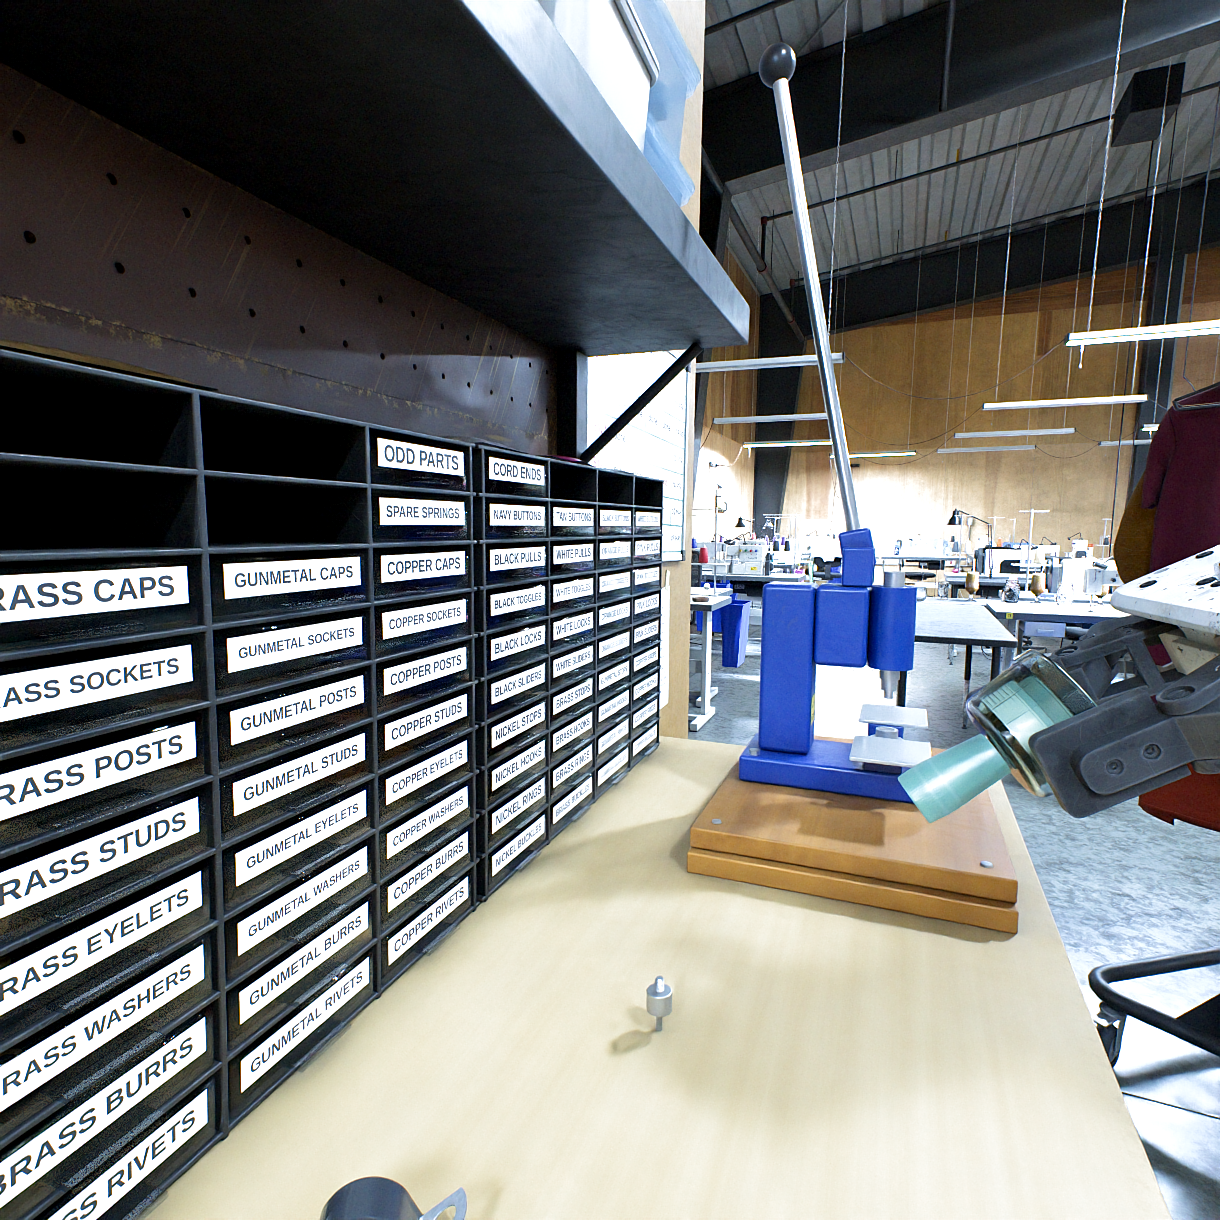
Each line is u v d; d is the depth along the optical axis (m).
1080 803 0.270
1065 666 0.329
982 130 8.350
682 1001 0.504
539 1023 0.481
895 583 0.776
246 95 0.448
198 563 0.363
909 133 6.521
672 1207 0.357
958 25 6.311
